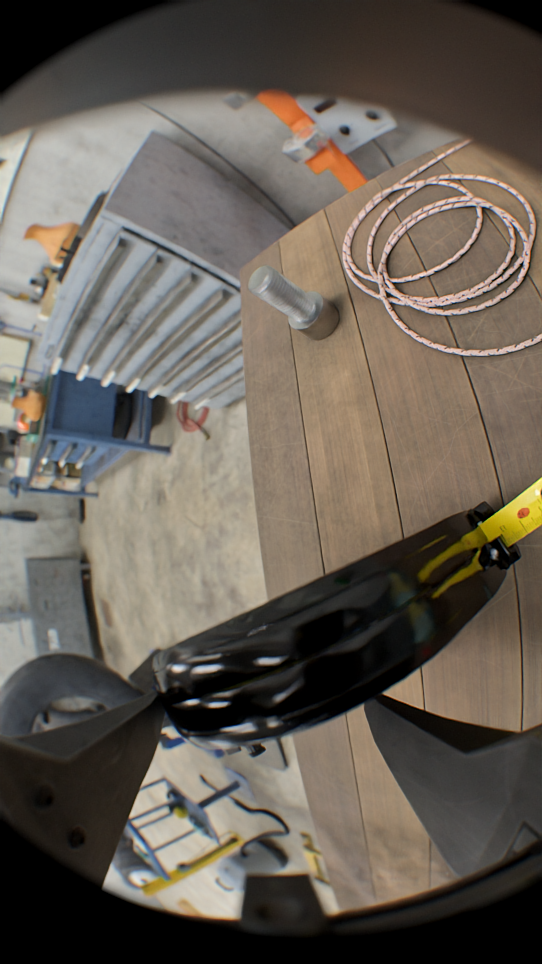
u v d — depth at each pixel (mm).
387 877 108
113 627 2574
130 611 2289
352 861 130
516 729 107
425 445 165
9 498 2857
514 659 119
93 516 3098
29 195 661
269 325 254
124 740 53
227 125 706
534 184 128
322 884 769
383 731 77
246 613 68
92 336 860
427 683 143
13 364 1552
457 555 91
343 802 152
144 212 574
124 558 2403
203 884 1570
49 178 642
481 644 131
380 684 58
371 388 189
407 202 186
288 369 233
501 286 145
